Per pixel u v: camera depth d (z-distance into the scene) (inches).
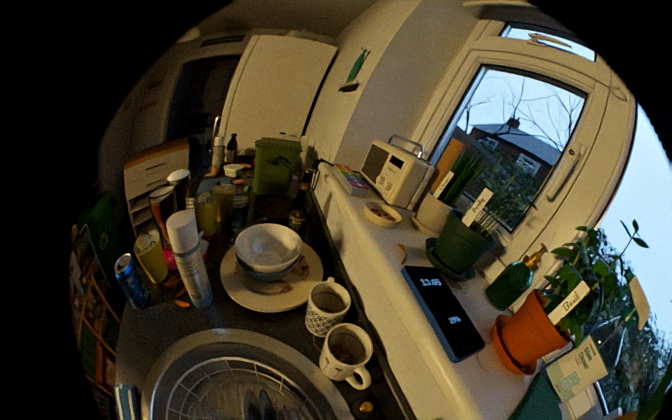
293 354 13.10
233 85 20.13
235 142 27.16
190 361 9.08
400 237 13.90
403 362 11.55
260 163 22.71
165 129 28.62
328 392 12.15
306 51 21.50
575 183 7.84
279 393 15.09
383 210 15.71
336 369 11.34
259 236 16.45
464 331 8.72
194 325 10.21
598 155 5.20
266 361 13.39
